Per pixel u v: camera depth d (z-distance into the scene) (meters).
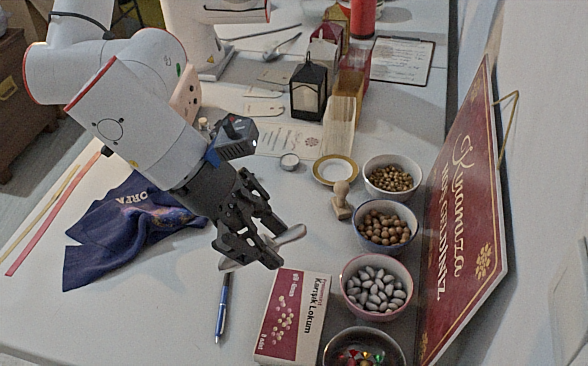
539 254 0.375
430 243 0.726
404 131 1.008
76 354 0.668
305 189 0.893
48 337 0.688
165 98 0.554
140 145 0.506
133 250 0.787
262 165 0.948
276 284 0.700
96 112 0.483
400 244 0.722
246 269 0.765
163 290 0.743
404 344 0.661
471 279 0.501
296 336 0.639
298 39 1.329
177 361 0.657
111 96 0.482
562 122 0.362
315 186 0.898
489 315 0.513
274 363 0.625
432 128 1.011
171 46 0.603
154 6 3.332
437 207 0.745
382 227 0.781
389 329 0.679
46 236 0.834
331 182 0.884
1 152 1.997
